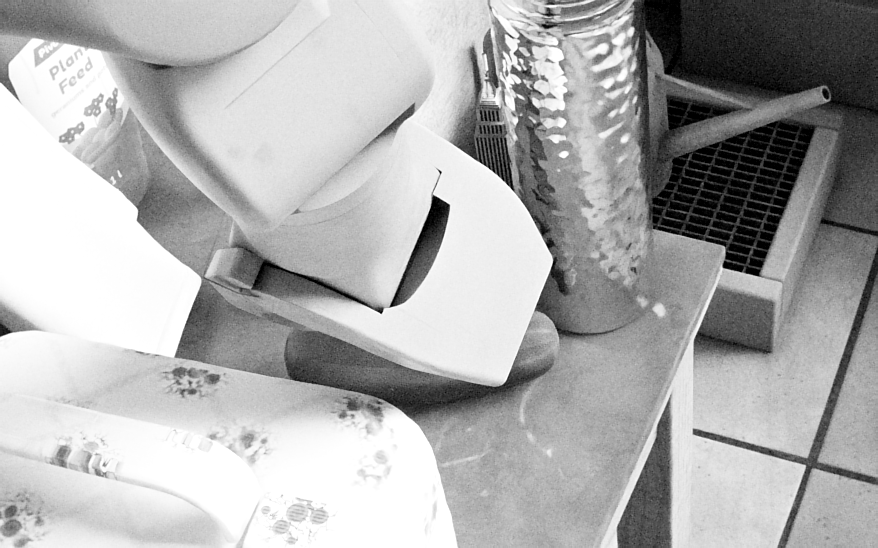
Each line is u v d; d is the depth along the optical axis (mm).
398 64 371
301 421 567
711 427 1748
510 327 565
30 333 627
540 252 573
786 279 1767
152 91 346
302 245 450
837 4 1981
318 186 385
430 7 1720
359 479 545
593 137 685
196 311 850
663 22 2304
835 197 1986
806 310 1854
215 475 515
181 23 315
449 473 746
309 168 372
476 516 726
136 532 540
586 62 650
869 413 1727
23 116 781
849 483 1661
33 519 550
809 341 1818
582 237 738
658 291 814
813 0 1995
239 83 353
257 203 366
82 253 773
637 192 731
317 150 370
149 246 809
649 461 936
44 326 738
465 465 749
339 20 360
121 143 879
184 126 351
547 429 758
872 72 2042
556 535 711
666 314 801
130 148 890
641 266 775
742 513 1655
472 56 1877
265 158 361
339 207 420
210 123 353
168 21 313
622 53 657
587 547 704
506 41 659
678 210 1865
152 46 316
